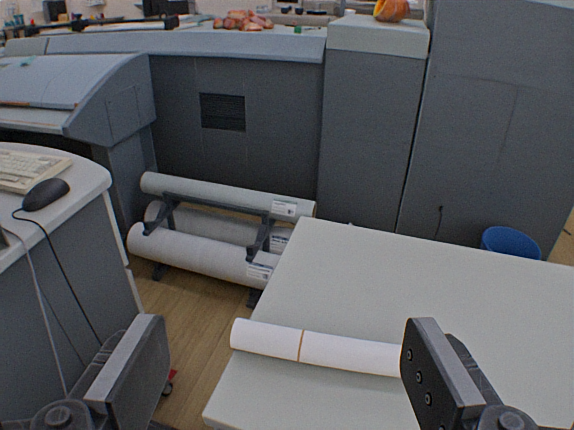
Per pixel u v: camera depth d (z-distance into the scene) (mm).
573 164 1488
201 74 2016
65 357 747
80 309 783
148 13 4164
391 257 684
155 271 1767
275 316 564
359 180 1909
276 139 2087
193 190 1760
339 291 610
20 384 623
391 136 1731
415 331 94
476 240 1865
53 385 714
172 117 2229
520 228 1744
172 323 1562
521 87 1413
